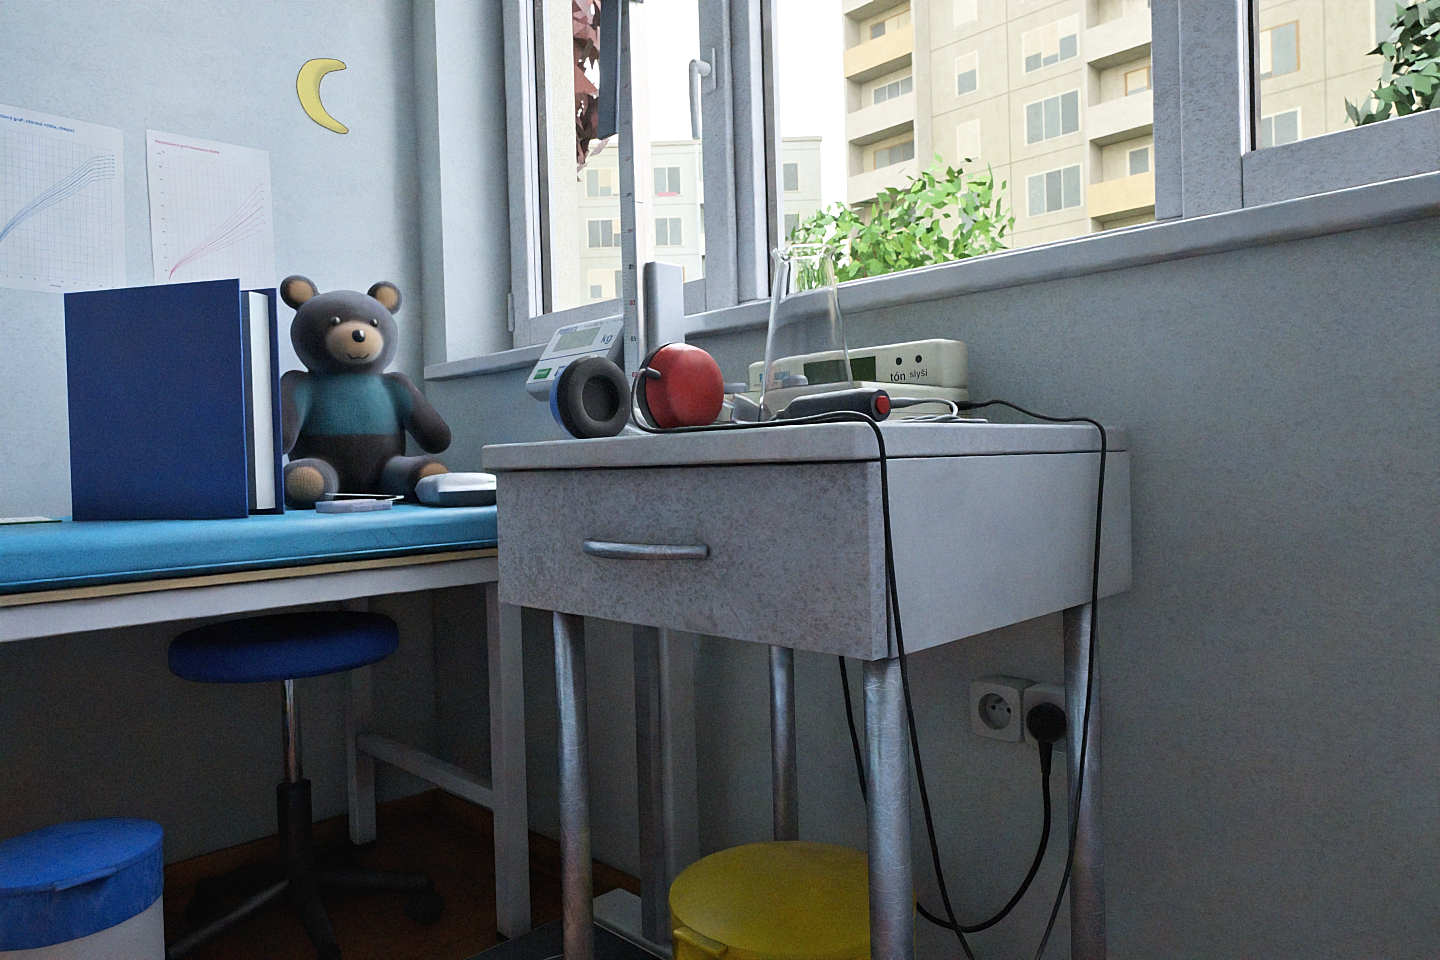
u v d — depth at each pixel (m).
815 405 0.690
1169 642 0.957
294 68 1.858
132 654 1.653
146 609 1.113
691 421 0.826
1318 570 0.863
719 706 1.425
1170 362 0.949
